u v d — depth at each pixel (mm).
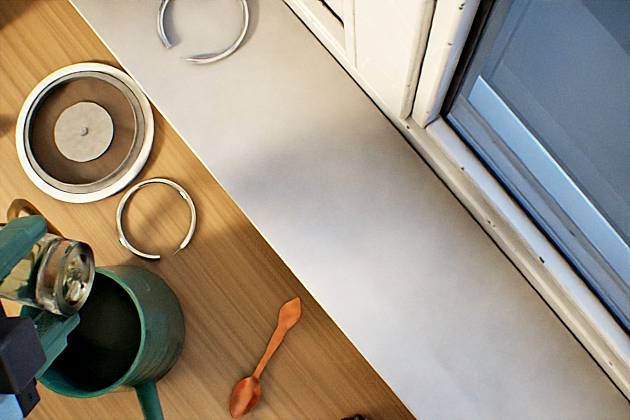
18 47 828
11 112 822
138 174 808
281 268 792
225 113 699
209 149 697
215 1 710
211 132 698
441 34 441
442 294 675
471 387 666
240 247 796
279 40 704
